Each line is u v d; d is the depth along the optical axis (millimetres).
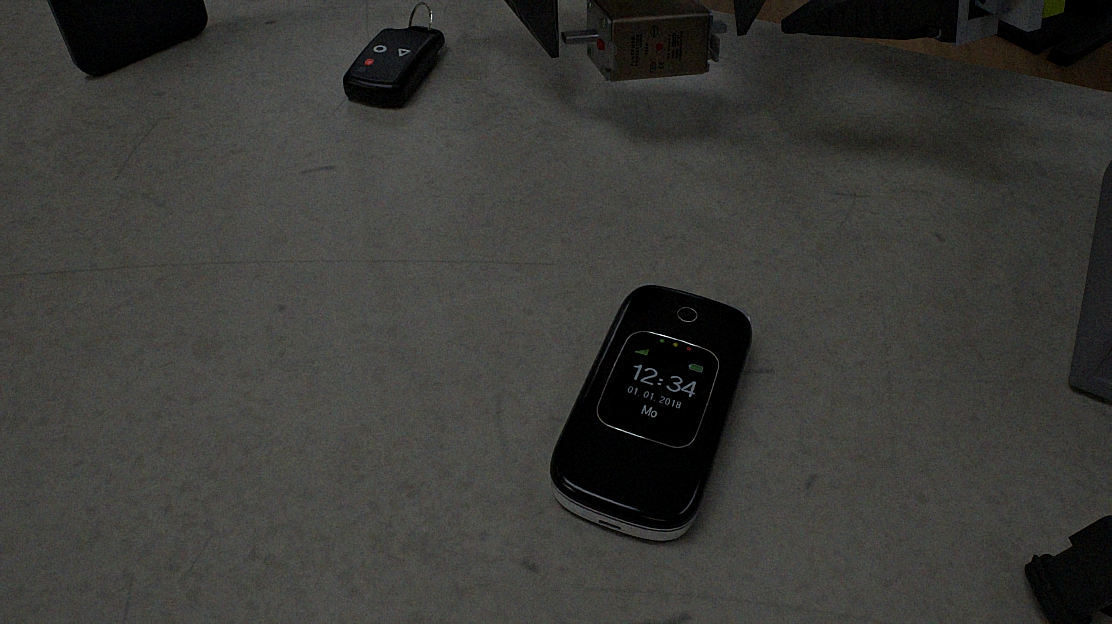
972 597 283
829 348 355
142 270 373
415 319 359
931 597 283
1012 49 670
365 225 397
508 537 293
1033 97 489
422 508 299
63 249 380
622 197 417
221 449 313
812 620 276
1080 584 267
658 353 327
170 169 421
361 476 307
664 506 283
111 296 362
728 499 305
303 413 325
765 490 308
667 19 395
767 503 305
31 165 420
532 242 393
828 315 368
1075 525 302
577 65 496
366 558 286
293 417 323
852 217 412
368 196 411
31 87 465
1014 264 393
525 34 518
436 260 383
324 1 538
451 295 369
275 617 271
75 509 294
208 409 324
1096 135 466
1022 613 280
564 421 326
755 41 521
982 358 354
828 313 369
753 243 397
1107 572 260
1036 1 341
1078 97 491
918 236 404
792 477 312
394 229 396
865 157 445
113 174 417
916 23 372
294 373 337
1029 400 340
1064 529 301
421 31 497
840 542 295
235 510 296
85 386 330
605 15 397
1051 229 411
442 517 297
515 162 433
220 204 404
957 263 393
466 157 434
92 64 465
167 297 363
